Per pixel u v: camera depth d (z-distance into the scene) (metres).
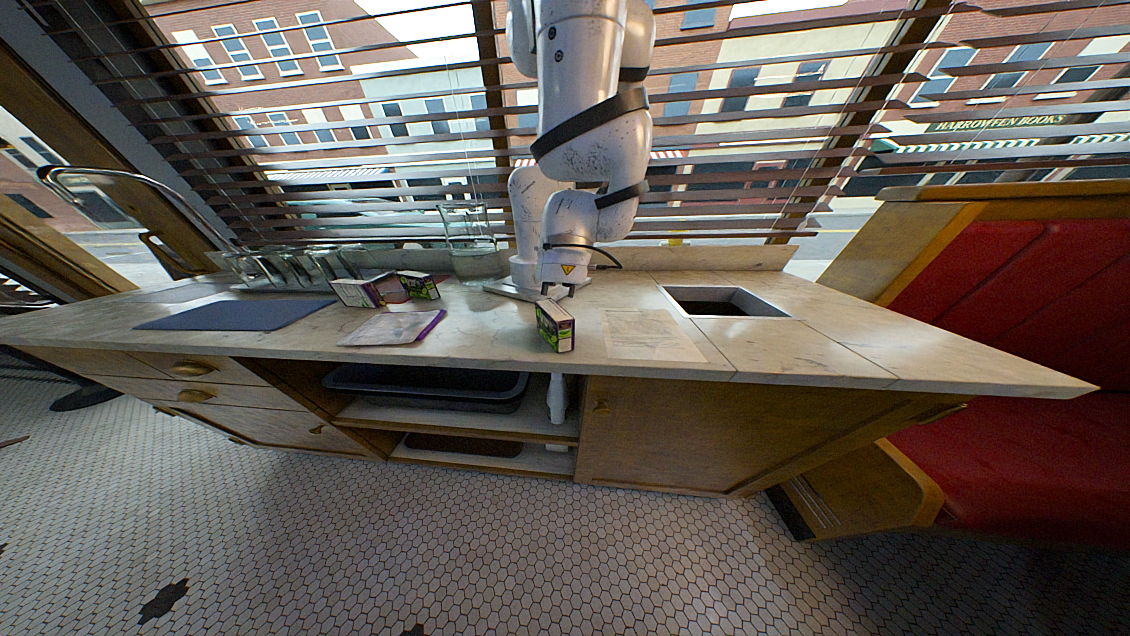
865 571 0.645
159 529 0.786
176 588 0.661
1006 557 0.659
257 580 0.670
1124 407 0.635
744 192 0.577
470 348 0.355
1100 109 0.423
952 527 0.458
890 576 0.635
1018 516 0.438
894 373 0.278
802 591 0.617
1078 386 0.252
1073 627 0.553
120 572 0.695
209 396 0.604
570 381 0.768
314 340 0.392
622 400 0.429
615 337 0.368
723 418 0.433
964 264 0.508
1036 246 0.476
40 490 0.911
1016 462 0.521
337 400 0.678
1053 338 0.588
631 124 0.228
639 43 0.266
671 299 0.489
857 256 0.584
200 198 0.768
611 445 0.571
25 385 1.481
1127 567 0.635
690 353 0.325
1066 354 0.614
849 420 0.395
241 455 1.011
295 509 0.824
